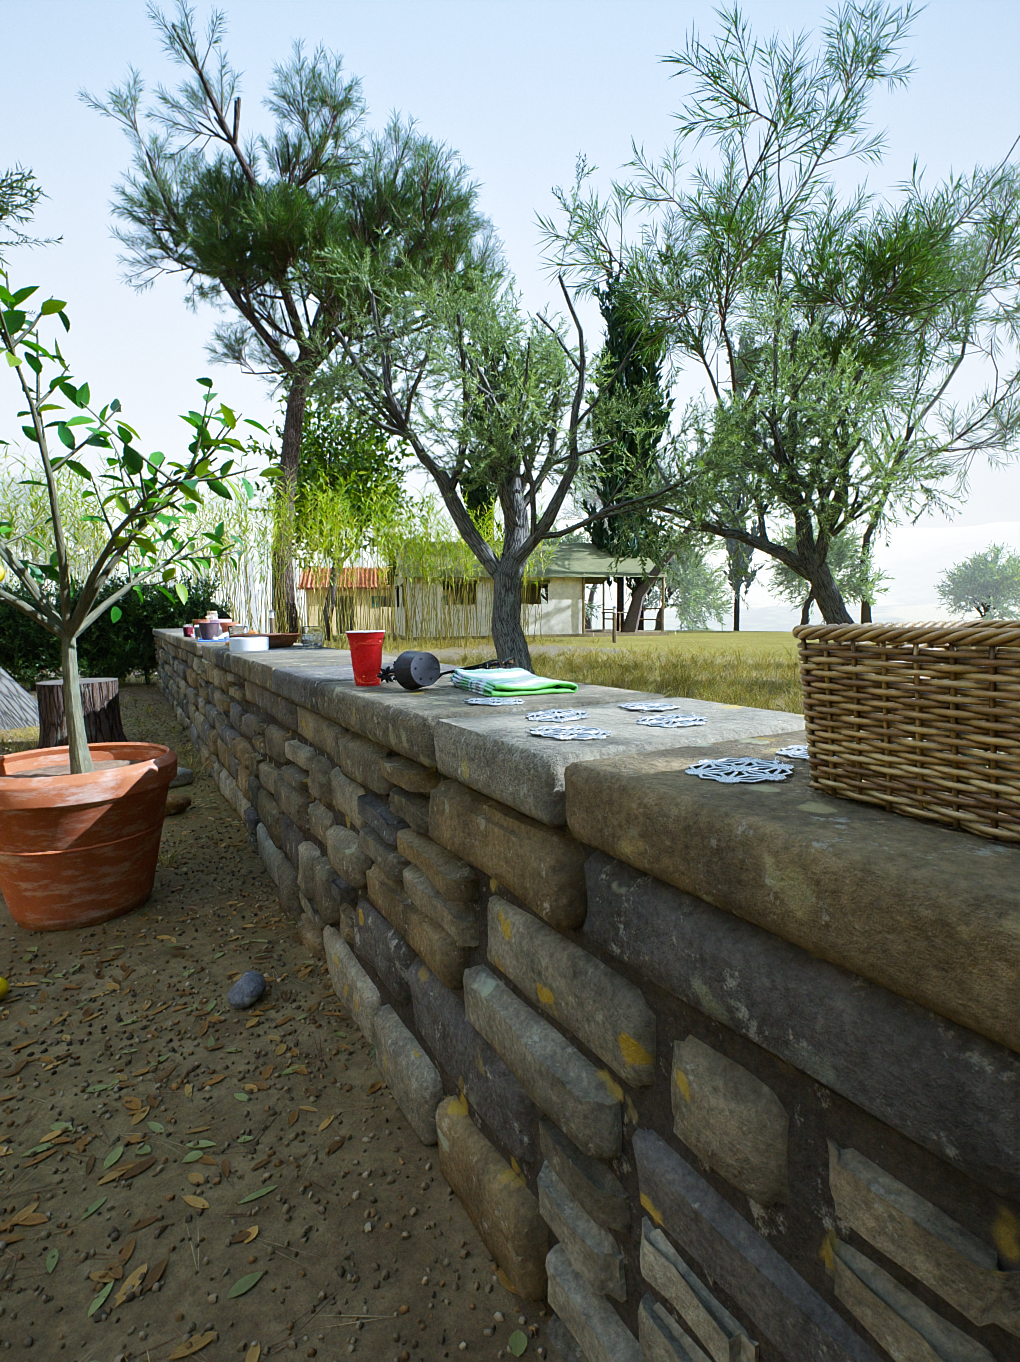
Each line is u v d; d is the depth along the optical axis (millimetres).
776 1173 522
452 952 998
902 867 383
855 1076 435
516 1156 873
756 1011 501
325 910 1605
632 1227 693
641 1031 643
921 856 399
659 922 583
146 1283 903
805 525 9343
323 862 1671
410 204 15608
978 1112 368
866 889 392
